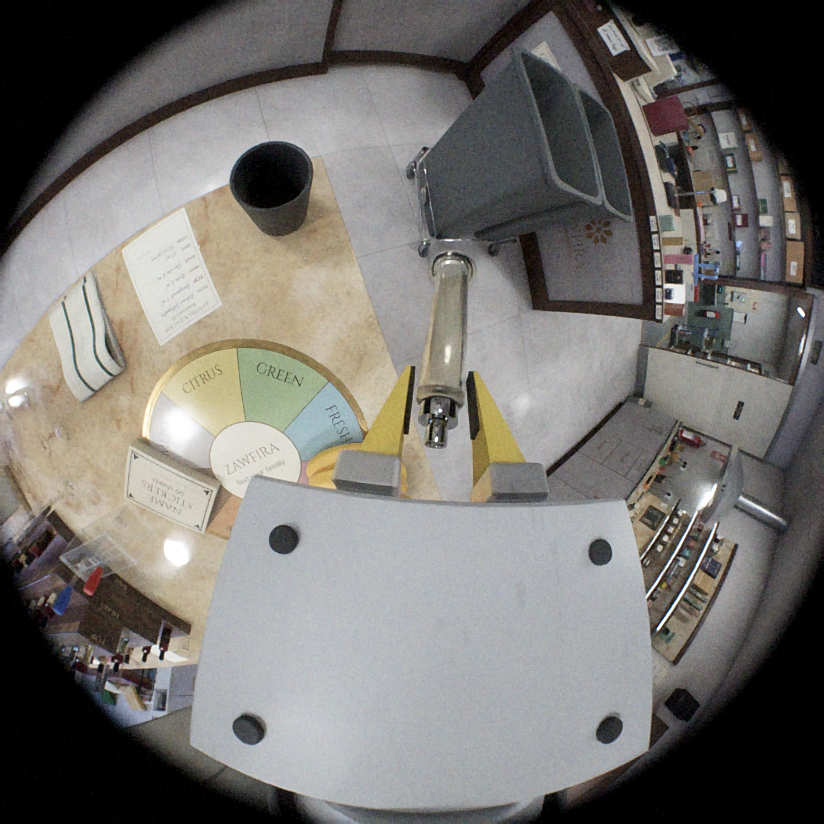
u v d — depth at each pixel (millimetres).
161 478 237
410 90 804
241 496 316
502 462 70
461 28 419
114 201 451
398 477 67
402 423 84
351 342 322
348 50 500
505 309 1513
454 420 105
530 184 488
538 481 65
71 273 439
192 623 328
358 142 861
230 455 294
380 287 1173
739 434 1489
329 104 715
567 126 430
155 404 230
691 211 1035
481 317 1458
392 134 898
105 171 346
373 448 75
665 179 584
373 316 323
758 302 1908
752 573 608
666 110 322
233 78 407
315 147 799
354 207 988
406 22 372
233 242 221
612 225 818
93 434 186
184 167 574
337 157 859
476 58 641
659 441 1897
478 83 792
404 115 868
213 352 251
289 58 434
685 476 1775
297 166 173
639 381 2807
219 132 573
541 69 299
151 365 216
